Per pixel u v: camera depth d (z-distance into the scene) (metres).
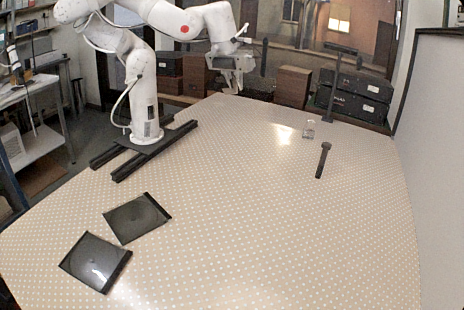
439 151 0.505
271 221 0.580
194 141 0.894
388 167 0.817
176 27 0.503
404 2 1.100
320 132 1.029
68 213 0.534
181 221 0.563
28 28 1.677
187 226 0.552
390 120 1.455
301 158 0.835
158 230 0.532
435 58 0.575
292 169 0.775
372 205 0.633
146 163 0.757
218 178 0.716
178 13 0.482
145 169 0.729
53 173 1.748
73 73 2.759
